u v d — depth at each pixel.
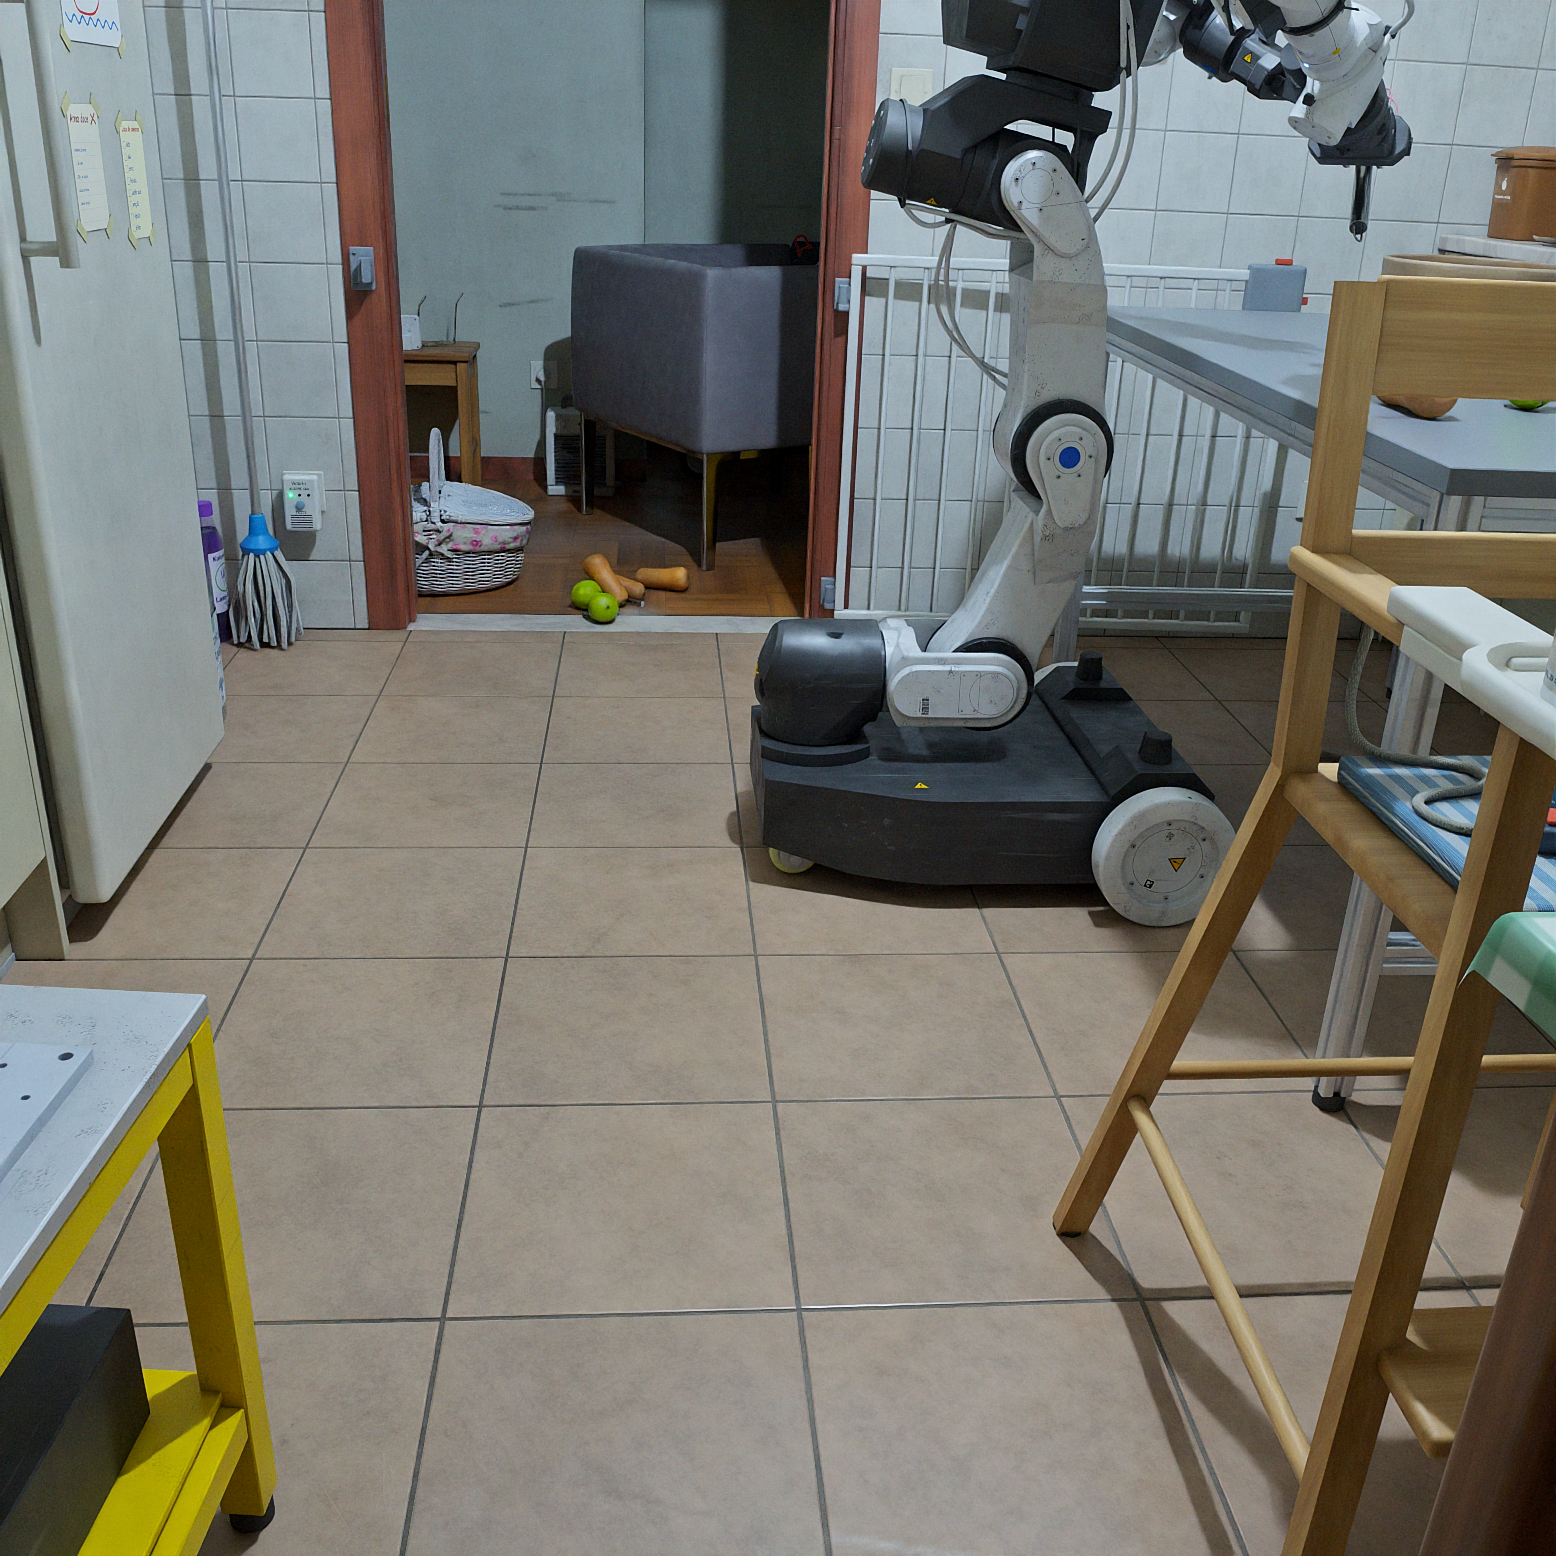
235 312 2.843
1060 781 2.147
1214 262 3.043
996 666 2.137
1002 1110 1.698
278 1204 1.506
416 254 4.336
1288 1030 1.876
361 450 3.058
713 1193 1.548
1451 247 3.003
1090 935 2.082
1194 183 2.978
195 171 2.829
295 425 3.033
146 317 2.077
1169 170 2.965
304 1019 1.818
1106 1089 1.743
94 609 1.890
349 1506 1.178
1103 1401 1.306
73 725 1.846
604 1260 1.450
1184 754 2.715
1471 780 1.124
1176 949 2.053
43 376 1.724
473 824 2.341
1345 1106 1.726
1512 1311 0.393
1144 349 2.393
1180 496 3.236
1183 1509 1.203
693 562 3.800
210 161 2.824
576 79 4.183
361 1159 1.577
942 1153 1.622
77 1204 0.823
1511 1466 0.390
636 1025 1.834
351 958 1.958
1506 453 1.487
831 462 3.143
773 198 4.817
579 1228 1.491
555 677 2.980
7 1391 0.955
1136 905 2.087
